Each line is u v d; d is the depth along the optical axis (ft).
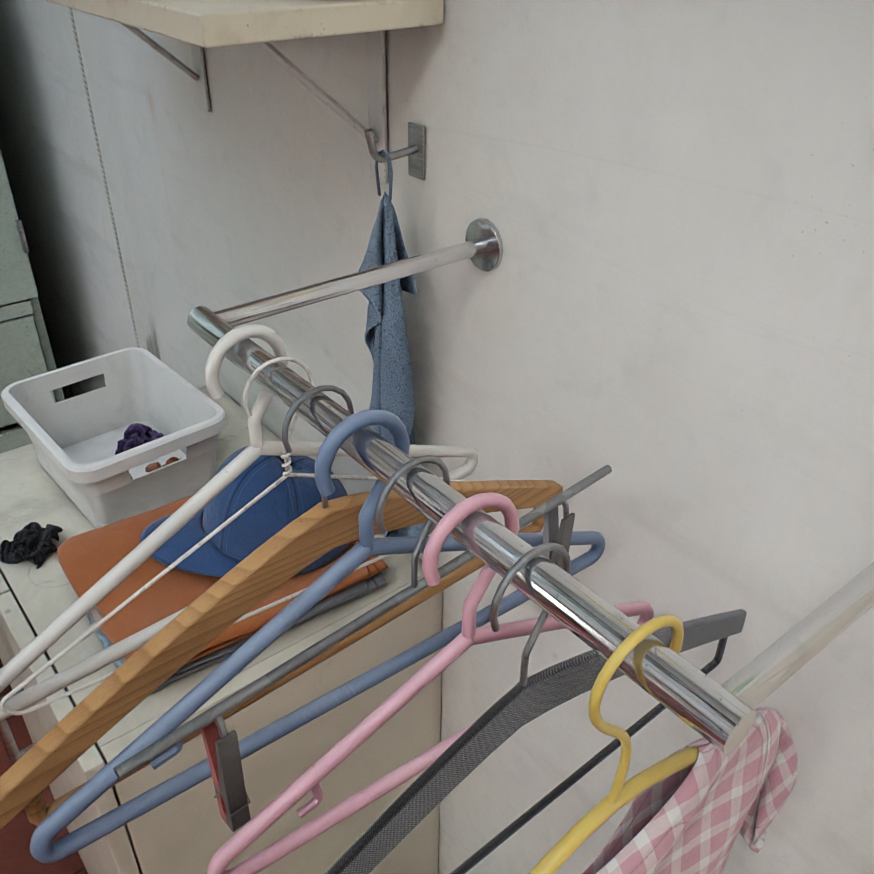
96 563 2.939
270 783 2.999
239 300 3.749
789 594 1.907
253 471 2.873
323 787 3.218
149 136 3.928
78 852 4.672
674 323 1.906
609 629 1.090
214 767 1.352
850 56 1.427
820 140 1.514
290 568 1.689
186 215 3.897
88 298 5.693
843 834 2.021
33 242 6.378
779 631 1.966
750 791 1.563
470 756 1.309
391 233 2.431
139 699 1.569
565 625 1.144
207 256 3.865
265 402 1.841
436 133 2.328
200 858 2.931
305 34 1.933
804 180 1.561
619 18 1.753
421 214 2.504
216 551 2.917
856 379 1.611
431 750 1.524
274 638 1.550
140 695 1.567
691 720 1.003
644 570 2.260
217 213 3.624
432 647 1.874
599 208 1.965
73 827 4.128
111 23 3.834
